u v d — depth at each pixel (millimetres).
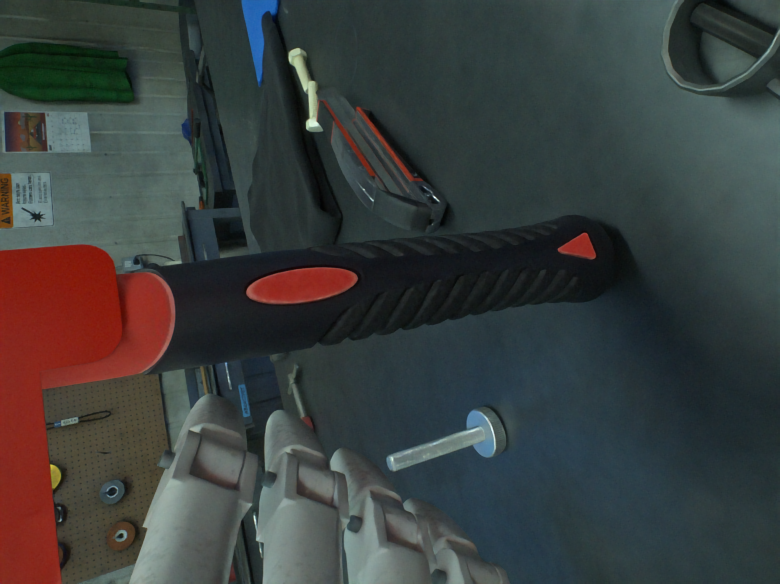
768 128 115
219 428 97
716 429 137
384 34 280
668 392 149
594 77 157
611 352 166
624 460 167
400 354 321
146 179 2843
